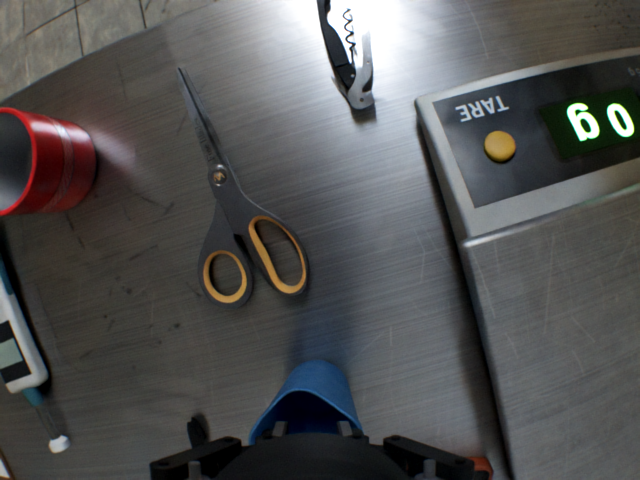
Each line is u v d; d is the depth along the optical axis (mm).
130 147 407
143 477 435
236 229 392
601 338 307
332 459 128
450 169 338
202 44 395
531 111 338
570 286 305
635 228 298
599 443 313
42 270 424
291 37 390
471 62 381
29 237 422
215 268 411
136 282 417
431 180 392
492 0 375
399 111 389
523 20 374
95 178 412
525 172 327
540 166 326
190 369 421
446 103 352
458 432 409
